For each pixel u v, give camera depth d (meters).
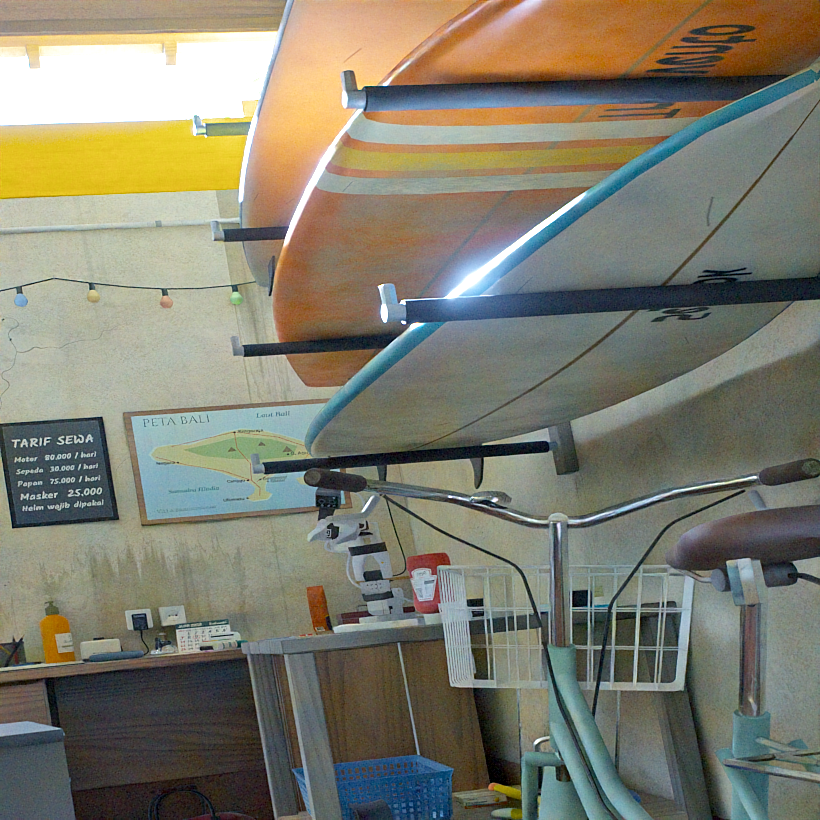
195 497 3.775
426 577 2.333
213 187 3.918
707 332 1.577
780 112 1.070
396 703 3.214
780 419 1.798
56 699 3.625
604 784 1.527
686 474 2.098
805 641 1.823
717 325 1.551
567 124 1.534
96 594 3.709
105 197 3.860
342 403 1.849
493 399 1.864
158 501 3.756
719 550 1.028
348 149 1.582
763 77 1.410
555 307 1.339
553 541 1.575
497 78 1.368
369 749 3.189
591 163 1.691
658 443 2.180
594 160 1.680
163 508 3.756
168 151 3.909
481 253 2.058
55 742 1.524
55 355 3.777
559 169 1.702
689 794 2.161
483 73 1.352
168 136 3.915
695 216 1.220
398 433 2.145
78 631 3.688
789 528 1.011
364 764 2.606
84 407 3.771
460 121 1.492
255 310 3.890
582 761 1.559
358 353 2.647
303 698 2.079
